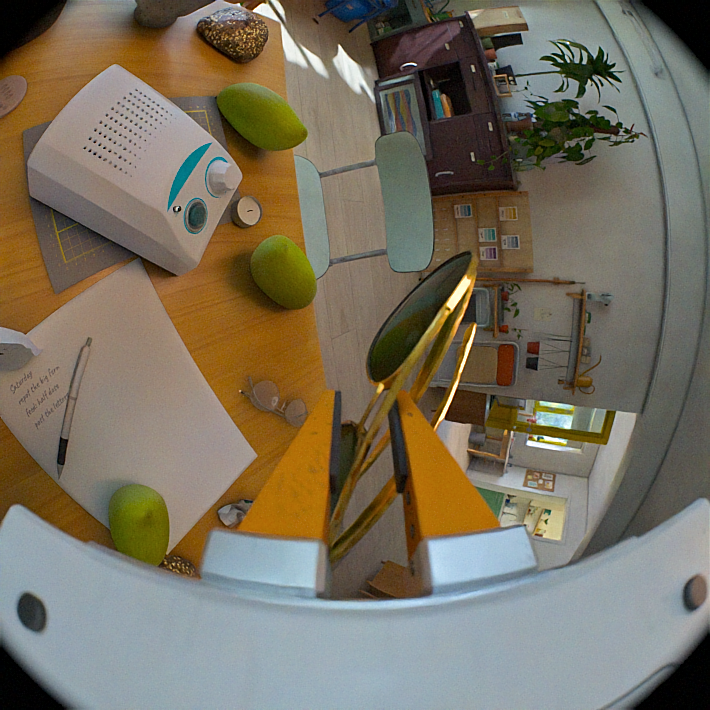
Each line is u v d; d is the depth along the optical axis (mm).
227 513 333
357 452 80
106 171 139
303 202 788
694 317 1177
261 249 303
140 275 251
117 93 119
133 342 253
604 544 2016
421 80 1719
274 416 420
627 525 1822
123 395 247
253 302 373
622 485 1831
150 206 176
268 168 358
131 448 253
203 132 193
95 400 222
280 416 429
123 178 151
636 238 1413
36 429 168
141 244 211
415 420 82
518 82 1454
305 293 353
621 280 1595
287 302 358
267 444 413
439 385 2870
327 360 1671
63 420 190
